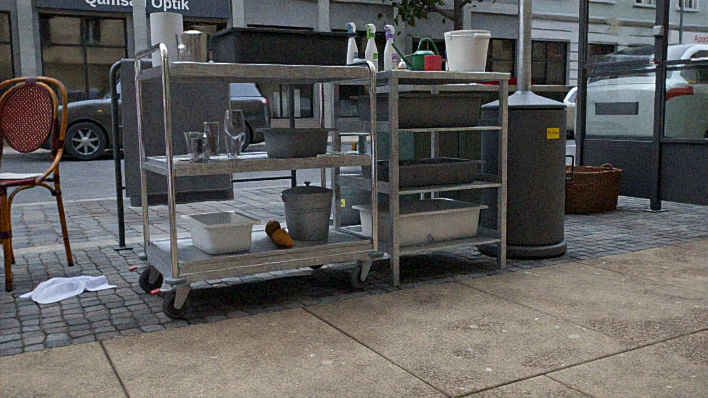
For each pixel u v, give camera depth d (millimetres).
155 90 3669
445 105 2946
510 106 3201
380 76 2754
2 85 3224
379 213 2939
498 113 3249
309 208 2734
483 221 3418
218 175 3873
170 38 2586
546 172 3221
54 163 3068
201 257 2476
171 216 2308
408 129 2754
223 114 3865
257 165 2449
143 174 2709
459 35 2945
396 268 2788
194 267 2371
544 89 4433
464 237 3083
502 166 3016
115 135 3598
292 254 2554
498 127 2987
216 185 3872
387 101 2852
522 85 3340
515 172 3227
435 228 2990
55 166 3065
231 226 2506
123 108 3582
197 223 2522
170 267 2367
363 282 2746
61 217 3178
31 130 3184
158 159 2742
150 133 3685
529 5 3293
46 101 3172
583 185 4616
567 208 4716
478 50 2969
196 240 2650
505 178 3032
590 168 5089
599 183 4663
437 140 3472
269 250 2587
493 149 3294
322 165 2579
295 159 2518
